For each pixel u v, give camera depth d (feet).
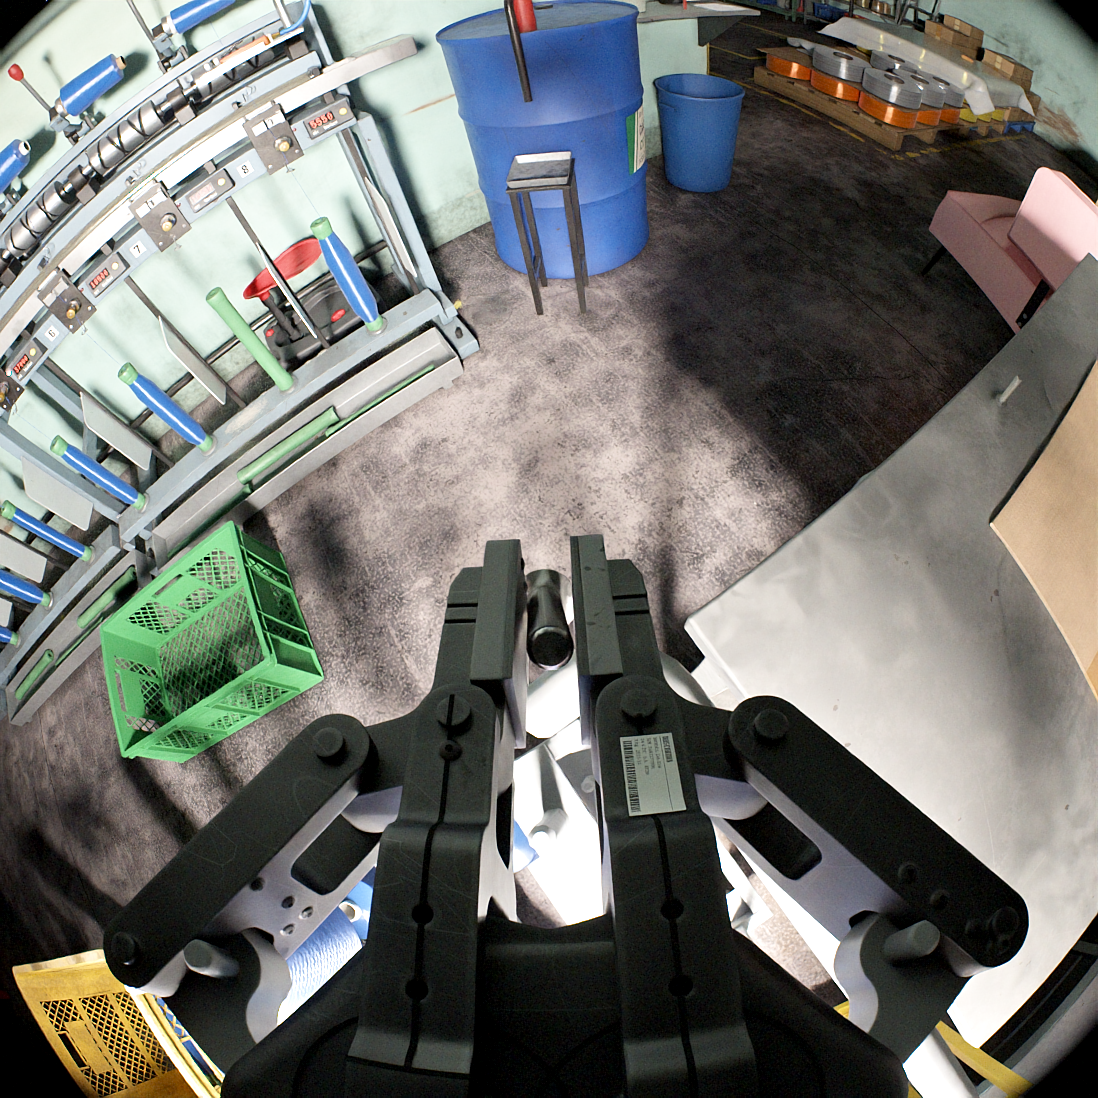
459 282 5.591
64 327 2.468
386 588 4.220
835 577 1.178
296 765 0.208
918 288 4.774
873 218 5.355
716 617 1.189
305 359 4.861
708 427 4.382
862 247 5.122
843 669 1.090
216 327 4.984
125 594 4.517
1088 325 1.359
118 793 3.737
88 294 2.453
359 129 2.904
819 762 0.196
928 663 1.051
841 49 6.962
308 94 2.444
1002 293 3.588
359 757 0.214
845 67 5.613
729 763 0.217
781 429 4.279
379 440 4.829
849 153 6.127
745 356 4.633
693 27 4.464
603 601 0.292
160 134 2.674
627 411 4.553
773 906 2.846
